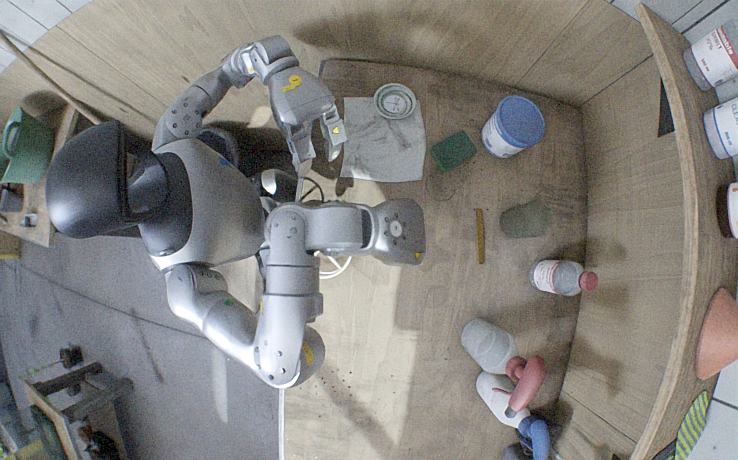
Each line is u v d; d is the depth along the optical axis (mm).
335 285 615
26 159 544
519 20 414
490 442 599
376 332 611
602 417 425
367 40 574
